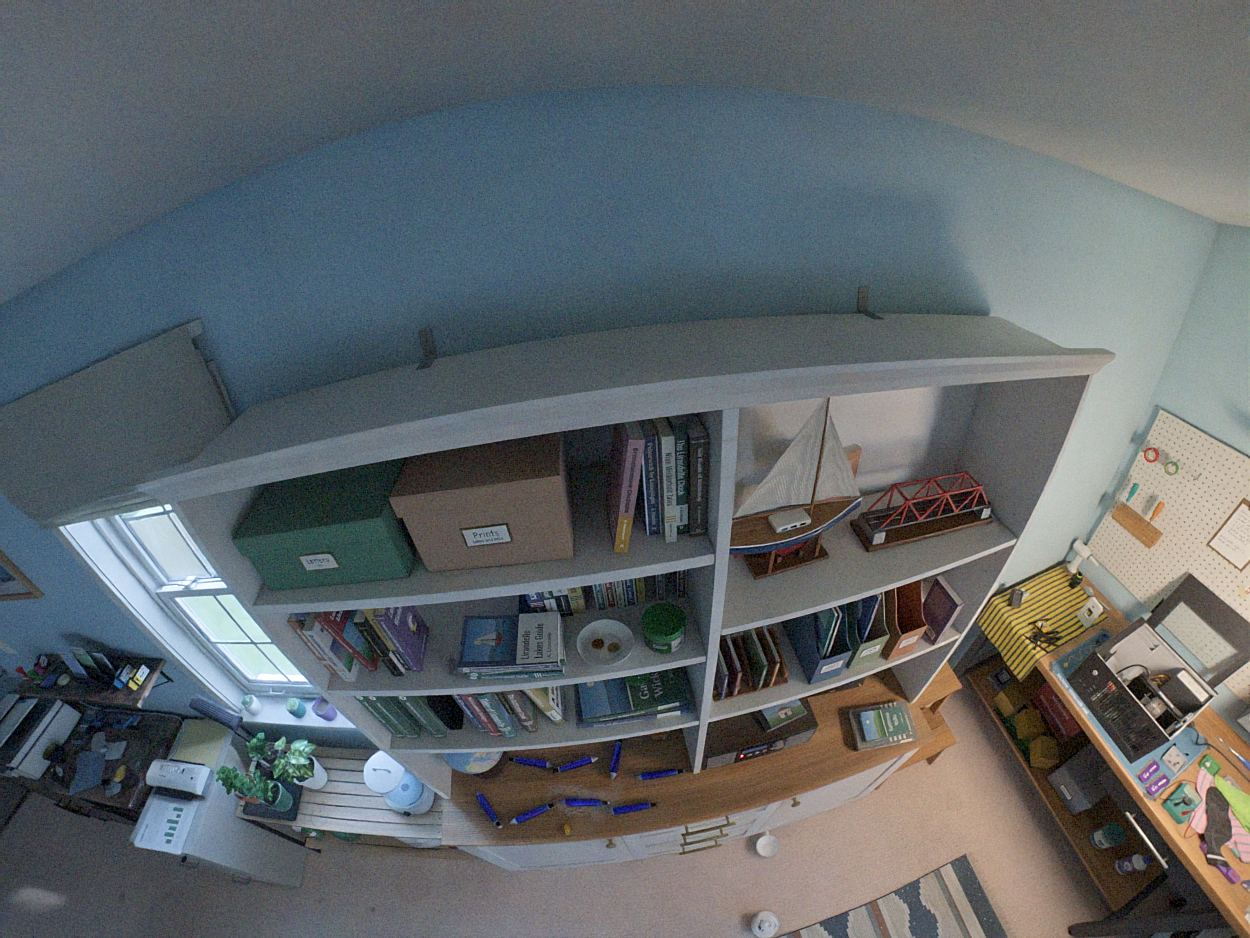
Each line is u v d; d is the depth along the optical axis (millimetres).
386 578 634
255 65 198
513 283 678
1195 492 928
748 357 585
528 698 953
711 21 288
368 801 1233
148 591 995
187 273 527
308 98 299
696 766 1156
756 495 783
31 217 225
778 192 643
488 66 363
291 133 381
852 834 1464
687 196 636
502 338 726
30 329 463
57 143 155
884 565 824
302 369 681
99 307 497
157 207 410
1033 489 758
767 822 1368
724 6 255
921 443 958
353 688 747
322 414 574
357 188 540
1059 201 658
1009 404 803
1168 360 989
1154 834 650
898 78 387
